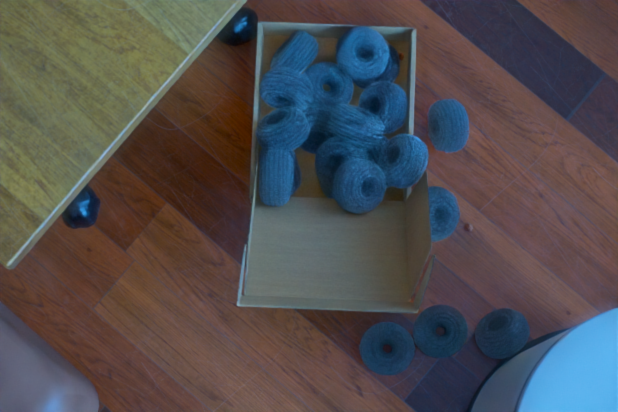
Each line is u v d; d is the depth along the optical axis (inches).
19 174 80.32
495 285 110.07
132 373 109.24
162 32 81.28
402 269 100.69
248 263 100.15
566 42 112.31
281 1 112.65
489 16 112.54
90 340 109.53
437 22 112.47
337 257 101.56
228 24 110.51
